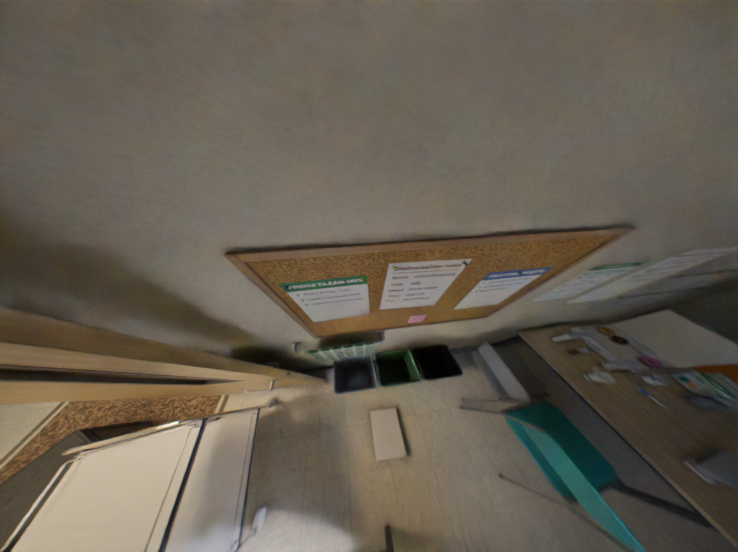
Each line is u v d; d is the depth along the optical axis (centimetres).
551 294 70.8
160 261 29.3
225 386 82.5
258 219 25.1
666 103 19.6
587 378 97.6
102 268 28.9
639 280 70.6
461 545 92.1
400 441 121.6
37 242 23.7
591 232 36.8
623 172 26.5
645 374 100.4
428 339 117.0
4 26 11.2
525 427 88.4
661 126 21.6
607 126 20.8
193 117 15.7
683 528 95.9
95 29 11.7
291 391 150.8
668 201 33.3
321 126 17.4
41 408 141.7
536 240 36.6
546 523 97.4
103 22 11.5
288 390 151.4
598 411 87.7
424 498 104.5
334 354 86.3
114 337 26.2
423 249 34.8
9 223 21.2
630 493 82.9
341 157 19.9
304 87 15.1
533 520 98.2
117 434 111.9
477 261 41.2
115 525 58.1
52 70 12.7
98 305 37.3
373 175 22.0
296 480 110.4
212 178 20.0
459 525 97.0
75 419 135.8
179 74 13.6
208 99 14.9
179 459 68.0
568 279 60.0
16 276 28.0
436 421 133.8
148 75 13.5
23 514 79.0
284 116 16.4
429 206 27.1
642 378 93.3
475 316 81.6
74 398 62.5
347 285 42.5
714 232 45.8
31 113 14.3
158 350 31.6
